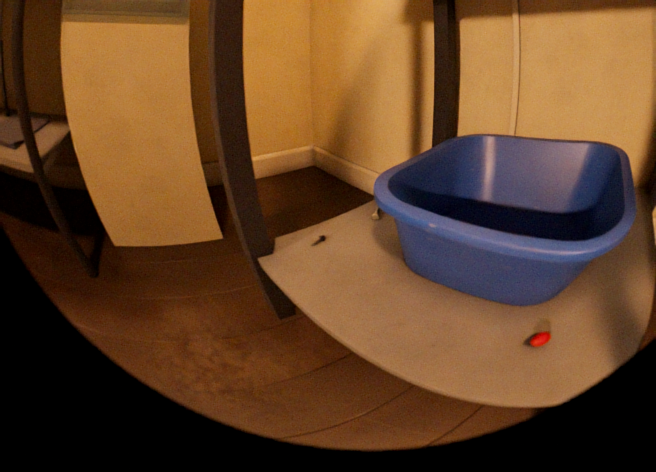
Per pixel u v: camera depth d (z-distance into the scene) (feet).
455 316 0.557
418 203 1.245
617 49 1.331
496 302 0.577
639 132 1.098
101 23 1.222
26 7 0.878
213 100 0.983
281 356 0.526
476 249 0.666
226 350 0.421
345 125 3.384
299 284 0.794
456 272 0.725
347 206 2.671
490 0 2.127
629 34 1.254
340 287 0.805
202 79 2.839
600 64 1.435
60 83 1.344
